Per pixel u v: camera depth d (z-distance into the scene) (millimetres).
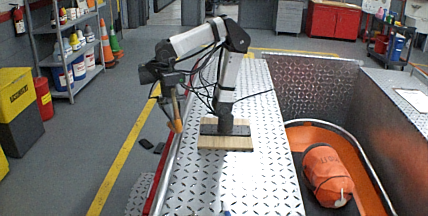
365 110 1794
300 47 5814
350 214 1440
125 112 3278
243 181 896
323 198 1439
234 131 1104
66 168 2373
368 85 1761
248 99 1399
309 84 2020
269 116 1259
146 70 908
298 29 6425
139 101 3525
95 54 4909
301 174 1617
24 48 2940
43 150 2575
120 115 3215
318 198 1467
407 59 4733
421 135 1155
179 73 843
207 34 890
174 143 934
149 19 8010
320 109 2113
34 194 2056
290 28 6432
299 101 2094
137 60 4860
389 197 1387
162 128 3002
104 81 4058
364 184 1564
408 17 6331
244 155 1014
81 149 2629
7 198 1971
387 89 1573
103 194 2134
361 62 1899
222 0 10917
